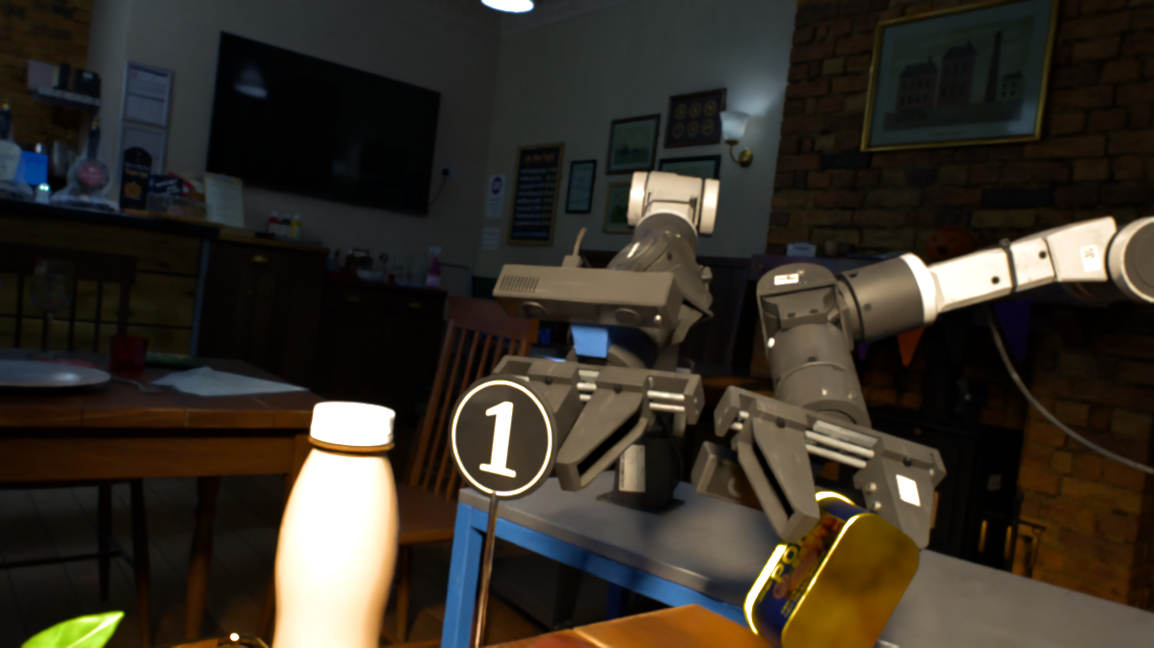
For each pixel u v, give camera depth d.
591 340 0.578
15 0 5.318
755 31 4.260
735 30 4.364
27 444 1.251
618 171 4.961
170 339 3.876
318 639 0.412
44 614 2.193
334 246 5.486
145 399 1.371
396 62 5.624
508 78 5.984
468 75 5.969
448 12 5.792
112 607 2.285
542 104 5.640
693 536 0.955
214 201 4.639
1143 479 2.492
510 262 5.793
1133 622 0.835
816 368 0.572
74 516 2.990
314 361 4.926
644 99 4.864
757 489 0.510
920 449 0.546
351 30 5.413
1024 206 2.822
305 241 5.365
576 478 0.525
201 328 3.965
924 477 0.536
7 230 3.449
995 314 2.851
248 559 2.774
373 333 5.306
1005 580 0.931
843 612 0.454
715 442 4.014
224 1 4.927
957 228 2.843
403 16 5.623
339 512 0.410
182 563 2.667
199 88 4.890
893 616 0.766
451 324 2.206
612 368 0.585
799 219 3.508
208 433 1.403
